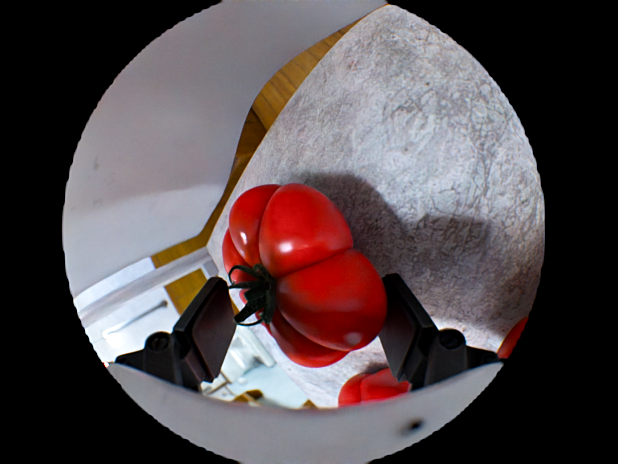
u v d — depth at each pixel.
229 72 0.084
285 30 0.062
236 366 3.011
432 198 0.076
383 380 0.097
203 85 0.084
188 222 0.203
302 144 0.110
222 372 2.806
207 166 0.143
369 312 0.063
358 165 0.094
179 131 0.102
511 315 0.055
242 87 0.103
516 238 0.051
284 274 0.080
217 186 0.171
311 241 0.071
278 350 0.243
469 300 0.074
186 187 0.143
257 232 0.088
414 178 0.078
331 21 0.059
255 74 0.096
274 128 0.119
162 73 0.057
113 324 0.798
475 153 0.057
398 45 0.056
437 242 0.080
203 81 0.081
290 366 0.242
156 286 0.209
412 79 0.061
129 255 0.171
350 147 0.093
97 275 0.142
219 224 0.215
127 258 0.173
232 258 0.101
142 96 0.061
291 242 0.073
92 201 0.077
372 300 0.064
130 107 0.061
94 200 0.078
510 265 0.055
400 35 0.051
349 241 0.075
